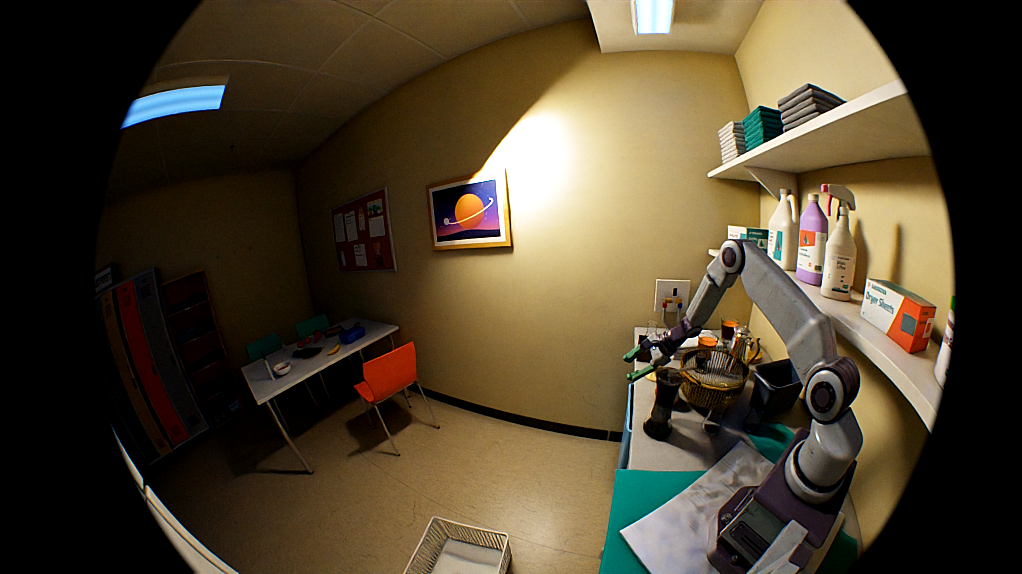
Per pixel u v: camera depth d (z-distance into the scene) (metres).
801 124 0.259
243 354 1.824
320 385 2.270
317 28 0.550
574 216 1.273
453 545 0.872
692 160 0.961
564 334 1.477
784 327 0.256
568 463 1.416
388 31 0.815
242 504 0.597
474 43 1.118
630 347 1.338
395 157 1.621
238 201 1.681
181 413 0.701
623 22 0.667
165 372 0.626
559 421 1.675
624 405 1.445
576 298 1.389
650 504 0.387
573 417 1.619
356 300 2.282
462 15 0.835
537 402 1.700
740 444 0.442
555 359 1.547
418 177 1.585
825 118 0.160
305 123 1.455
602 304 1.340
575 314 1.417
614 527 0.355
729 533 0.196
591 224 1.250
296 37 0.524
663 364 0.604
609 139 1.091
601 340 1.396
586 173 1.186
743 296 1.016
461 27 0.940
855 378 0.122
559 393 1.606
